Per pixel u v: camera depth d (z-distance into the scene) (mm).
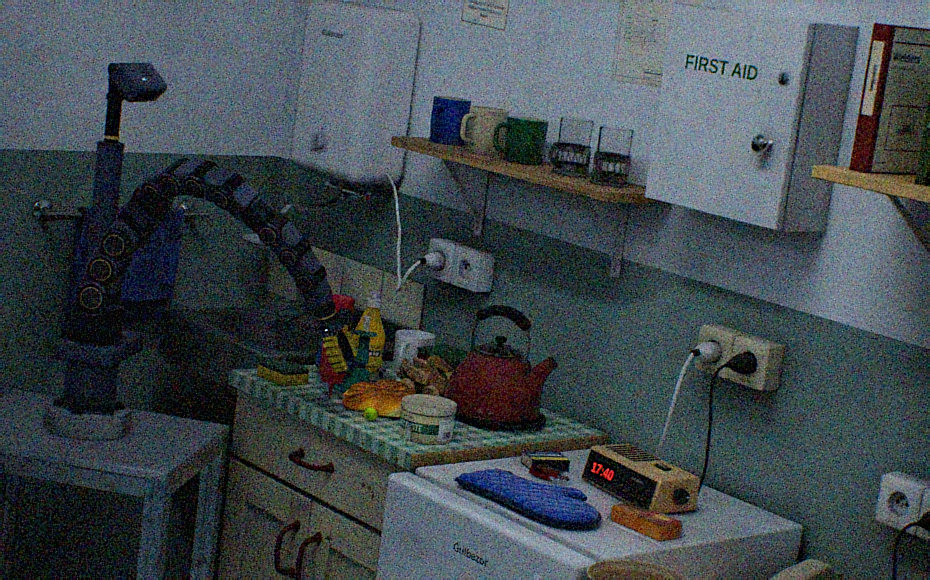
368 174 4061
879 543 3177
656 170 3371
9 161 4070
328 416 3537
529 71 3820
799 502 3308
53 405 3611
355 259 4291
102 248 3544
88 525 4415
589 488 3344
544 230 3798
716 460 3456
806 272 3282
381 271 4207
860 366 3197
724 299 3430
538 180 3556
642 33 3569
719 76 3249
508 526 3078
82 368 3576
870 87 2906
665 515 3132
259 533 3773
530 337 3611
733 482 3426
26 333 4193
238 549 3819
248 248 4524
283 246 3394
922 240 2973
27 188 4113
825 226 3242
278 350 4344
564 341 3762
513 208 3869
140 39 4206
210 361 4068
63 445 3521
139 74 3570
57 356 3570
